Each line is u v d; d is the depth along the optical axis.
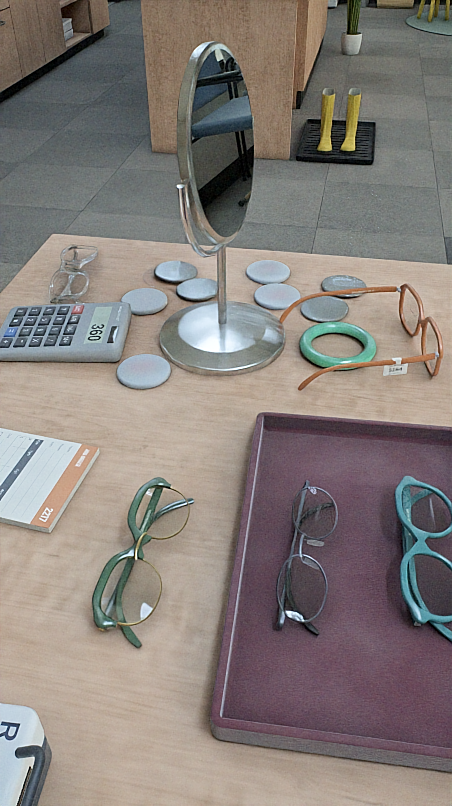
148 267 0.904
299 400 0.682
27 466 0.603
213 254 0.668
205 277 0.881
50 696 0.445
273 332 0.755
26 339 0.744
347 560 0.520
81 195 3.010
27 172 3.235
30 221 2.803
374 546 0.531
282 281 0.868
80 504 0.576
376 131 3.646
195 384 0.704
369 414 0.664
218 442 0.635
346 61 4.857
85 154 3.419
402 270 0.890
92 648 0.472
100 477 0.601
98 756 0.415
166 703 0.441
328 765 0.410
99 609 0.476
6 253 2.581
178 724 0.430
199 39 3.062
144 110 3.990
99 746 0.420
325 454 0.612
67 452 0.616
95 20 5.274
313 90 4.281
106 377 0.715
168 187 3.070
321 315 0.796
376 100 4.095
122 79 4.541
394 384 0.700
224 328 0.747
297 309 0.817
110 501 0.579
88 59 4.992
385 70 4.647
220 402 0.681
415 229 2.703
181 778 0.405
